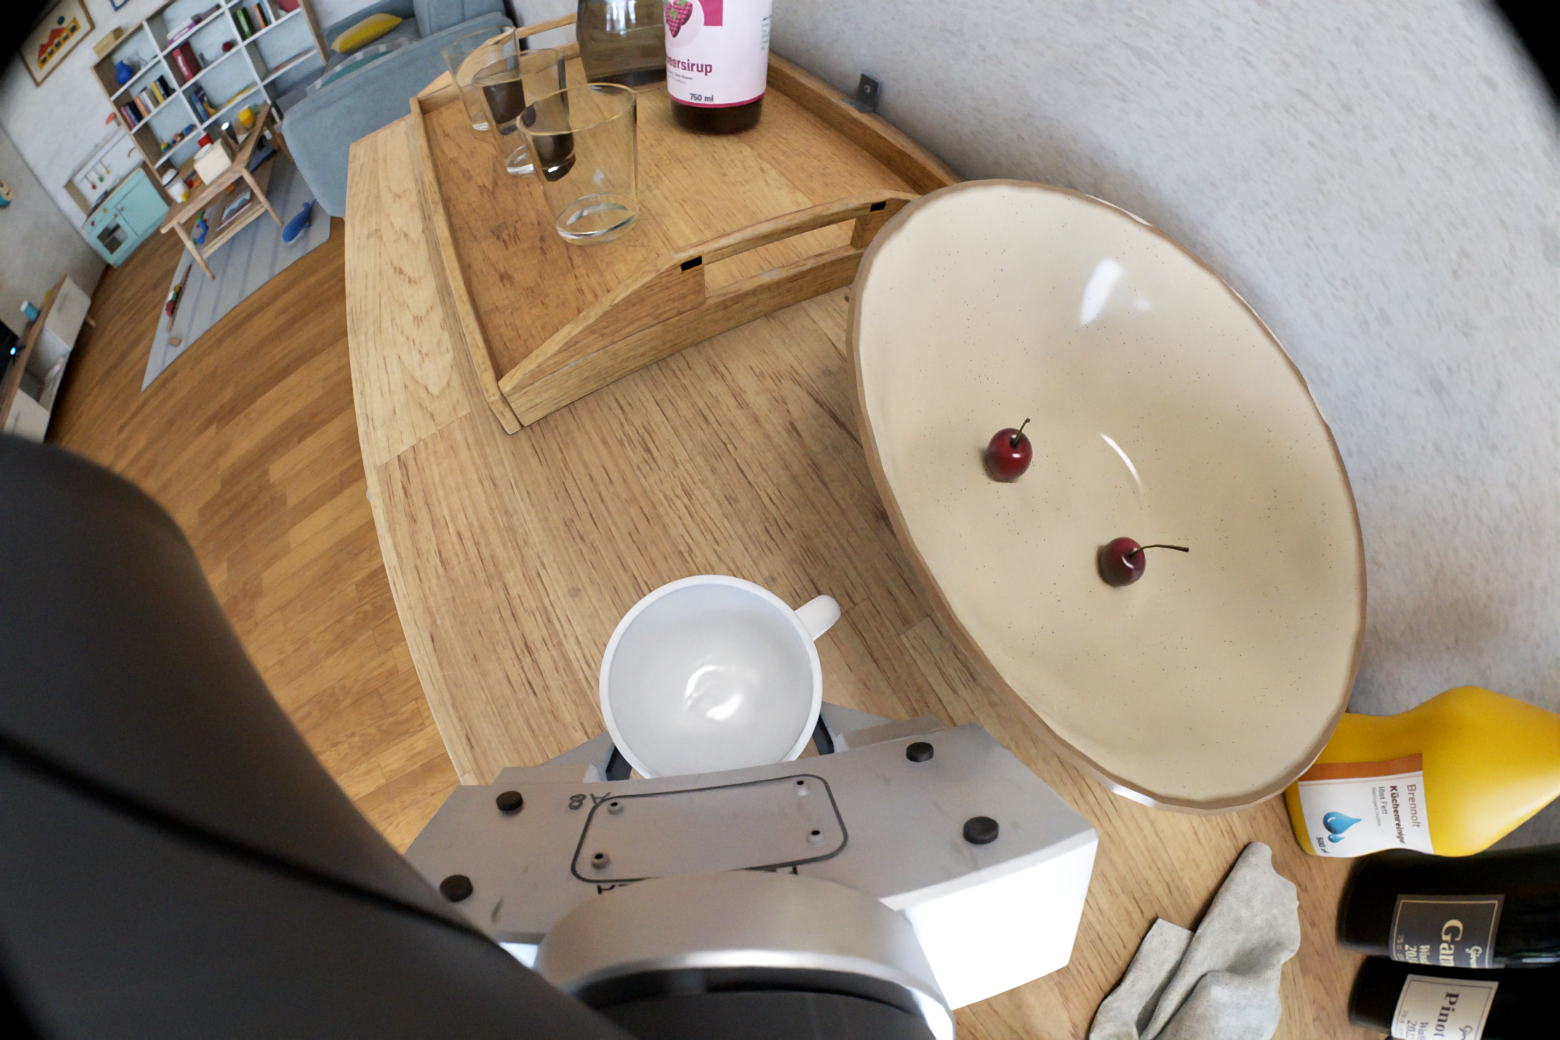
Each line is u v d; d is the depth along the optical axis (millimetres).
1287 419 171
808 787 96
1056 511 227
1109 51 182
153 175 1337
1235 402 194
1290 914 135
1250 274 192
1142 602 212
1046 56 217
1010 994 155
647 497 223
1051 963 68
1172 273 191
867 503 229
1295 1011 129
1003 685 105
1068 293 217
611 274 261
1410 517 145
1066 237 198
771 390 247
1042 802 77
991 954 65
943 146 339
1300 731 112
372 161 326
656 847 81
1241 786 102
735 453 233
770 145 320
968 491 226
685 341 247
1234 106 143
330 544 1006
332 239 1409
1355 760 141
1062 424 246
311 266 1353
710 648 194
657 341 235
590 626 202
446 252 235
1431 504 130
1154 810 185
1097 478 236
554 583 207
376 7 1422
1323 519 152
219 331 1238
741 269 267
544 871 73
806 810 89
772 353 255
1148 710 160
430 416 231
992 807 80
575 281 258
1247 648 161
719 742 182
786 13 366
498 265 261
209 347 1209
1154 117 188
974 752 99
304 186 1570
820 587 214
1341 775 147
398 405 232
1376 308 129
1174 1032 118
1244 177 163
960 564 211
